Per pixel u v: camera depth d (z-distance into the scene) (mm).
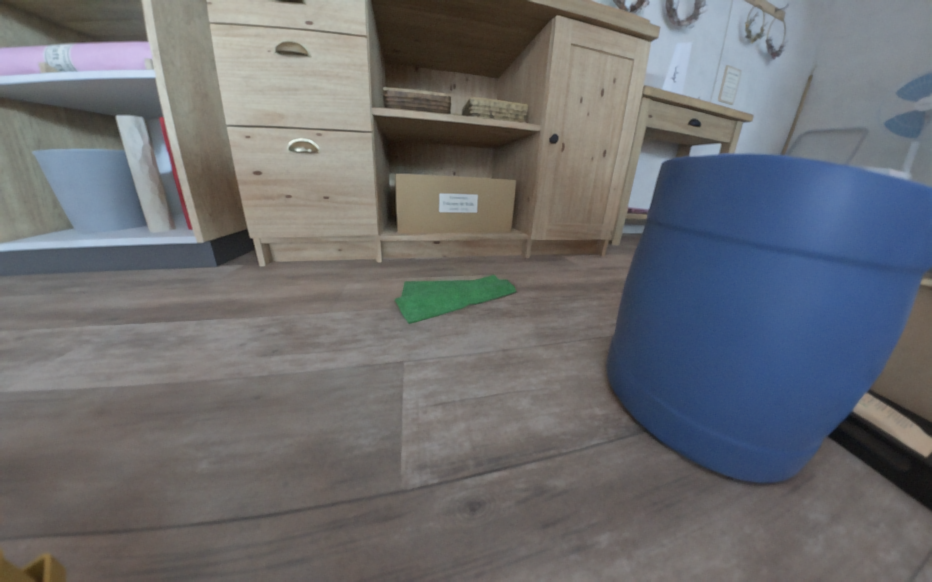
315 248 889
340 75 688
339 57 673
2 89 515
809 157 1825
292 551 190
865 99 1477
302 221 793
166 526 192
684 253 253
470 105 850
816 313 181
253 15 596
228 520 204
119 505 199
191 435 272
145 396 314
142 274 710
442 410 333
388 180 1258
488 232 1035
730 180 210
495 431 307
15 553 153
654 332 287
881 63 1369
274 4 599
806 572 174
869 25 1388
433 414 326
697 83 1567
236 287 659
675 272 262
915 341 312
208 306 555
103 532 179
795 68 1706
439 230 981
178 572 167
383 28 879
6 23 553
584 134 918
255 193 735
